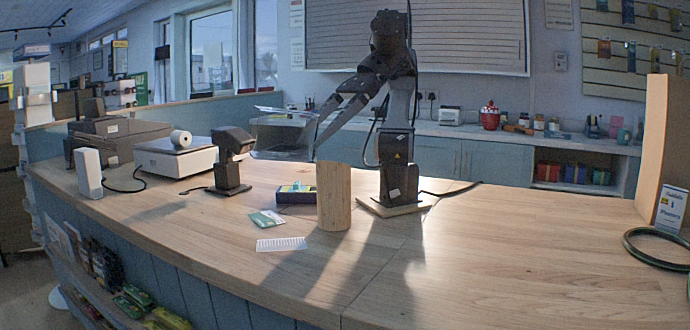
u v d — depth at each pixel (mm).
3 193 1774
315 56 2616
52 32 4098
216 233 673
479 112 2257
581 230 620
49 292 1672
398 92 923
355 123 2377
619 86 1833
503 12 1956
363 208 809
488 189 915
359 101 597
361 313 435
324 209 682
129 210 774
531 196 843
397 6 2247
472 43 2099
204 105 2357
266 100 2932
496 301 436
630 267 451
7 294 1495
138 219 723
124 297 732
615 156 1824
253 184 997
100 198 850
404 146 764
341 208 679
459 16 2096
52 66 5101
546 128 2147
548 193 858
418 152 2153
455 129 2104
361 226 712
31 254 2089
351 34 2448
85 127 1179
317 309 452
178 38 3724
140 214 753
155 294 742
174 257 598
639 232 556
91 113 1321
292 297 472
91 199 838
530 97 2172
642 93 1741
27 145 1268
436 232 671
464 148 2010
